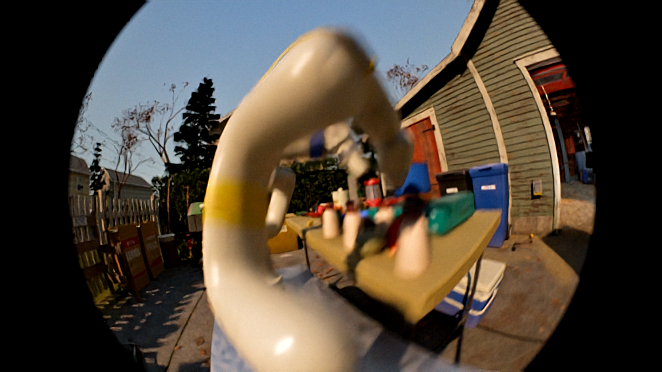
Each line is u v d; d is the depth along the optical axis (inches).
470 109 65.04
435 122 90.07
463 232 13.52
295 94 3.65
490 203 48.51
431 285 7.21
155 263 46.07
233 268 5.18
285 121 4.36
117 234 22.87
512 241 42.52
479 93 56.07
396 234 13.14
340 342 2.52
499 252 41.09
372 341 10.19
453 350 14.67
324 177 137.19
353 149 16.15
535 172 34.62
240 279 4.65
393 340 9.70
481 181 51.91
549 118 73.83
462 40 44.45
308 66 3.25
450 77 69.99
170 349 10.68
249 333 2.55
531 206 37.62
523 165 41.28
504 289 22.29
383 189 151.32
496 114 50.34
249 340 2.41
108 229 19.61
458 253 9.74
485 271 21.94
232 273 4.98
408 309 7.32
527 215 39.71
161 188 83.18
